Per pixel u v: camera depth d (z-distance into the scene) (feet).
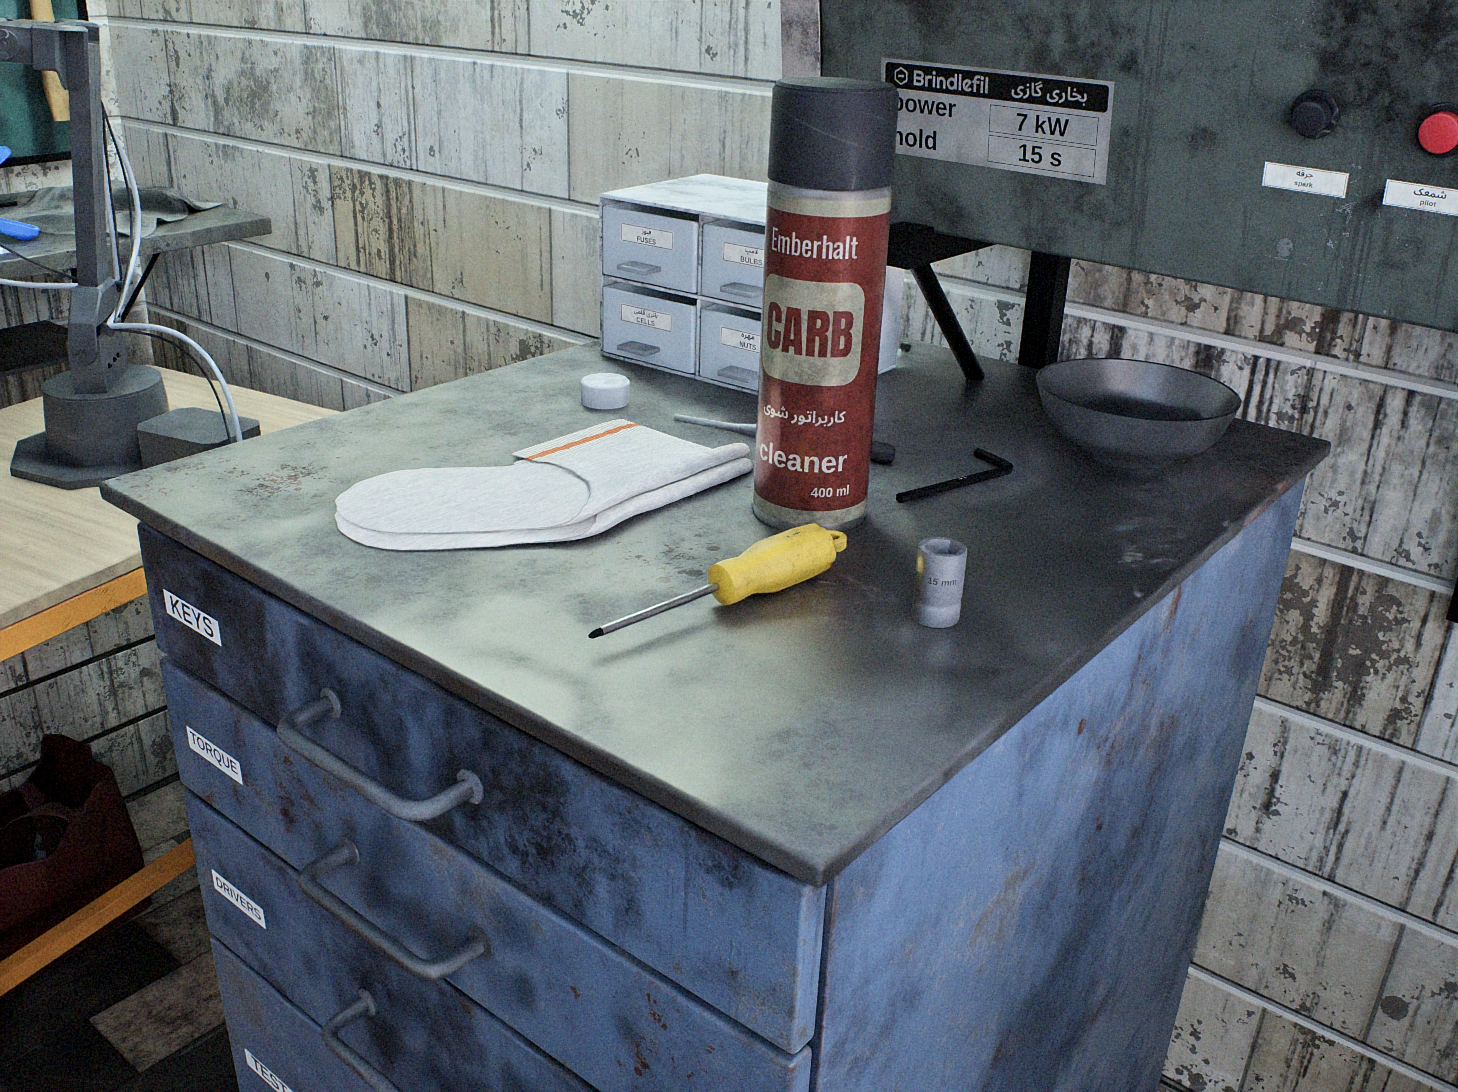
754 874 1.673
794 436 2.314
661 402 3.025
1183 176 2.440
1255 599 2.964
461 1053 2.347
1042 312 3.444
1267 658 3.423
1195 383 2.874
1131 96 2.439
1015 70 2.565
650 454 2.660
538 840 1.966
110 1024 5.921
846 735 1.788
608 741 1.755
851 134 2.091
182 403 5.192
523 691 1.863
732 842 1.622
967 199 2.757
